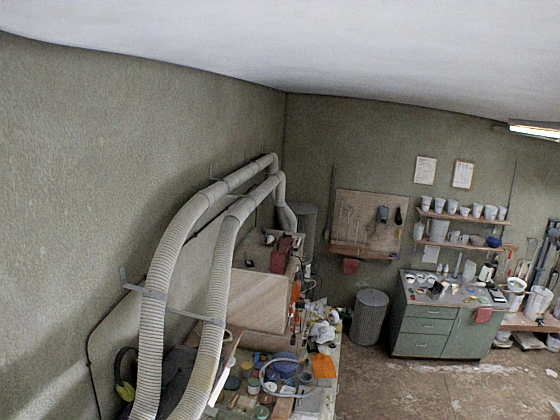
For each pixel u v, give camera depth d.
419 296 3.061
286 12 0.464
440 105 2.457
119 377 0.908
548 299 2.970
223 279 1.283
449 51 0.562
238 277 2.012
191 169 1.447
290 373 1.958
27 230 0.591
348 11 0.427
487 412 2.420
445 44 0.515
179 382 1.095
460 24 0.380
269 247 2.321
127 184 0.986
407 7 0.363
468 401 2.575
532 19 0.304
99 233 0.867
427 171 3.269
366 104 3.231
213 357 1.059
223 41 0.727
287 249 1.965
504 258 3.281
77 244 0.772
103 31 0.534
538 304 3.036
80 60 0.674
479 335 2.975
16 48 0.496
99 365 0.859
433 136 3.177
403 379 2.985
